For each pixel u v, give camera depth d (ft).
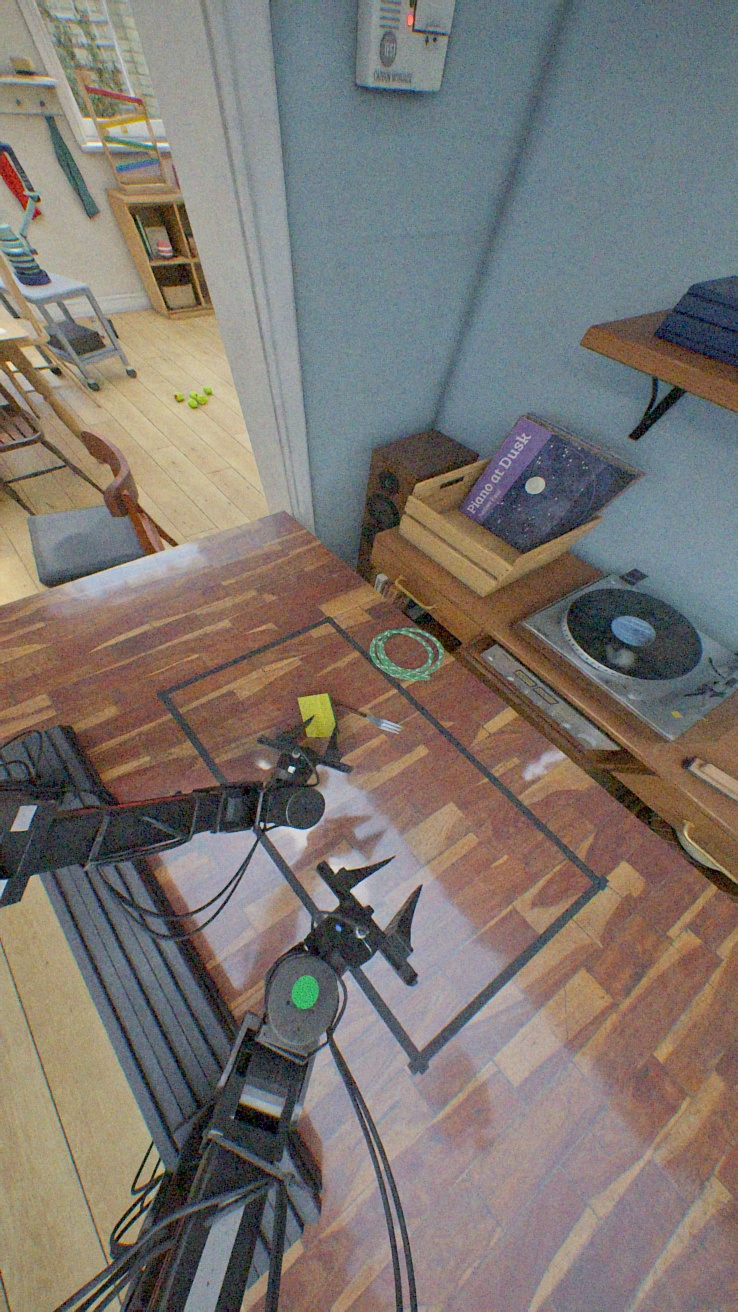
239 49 1.289
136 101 7.427
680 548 2.672
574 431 2.718
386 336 2.590
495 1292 1.309
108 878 1.760
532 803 2.166
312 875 1.918
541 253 2.211
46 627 2.575
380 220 1.970
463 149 1.876
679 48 1.474
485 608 2.929
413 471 3.098
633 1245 1.379
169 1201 1.060
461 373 3.121
